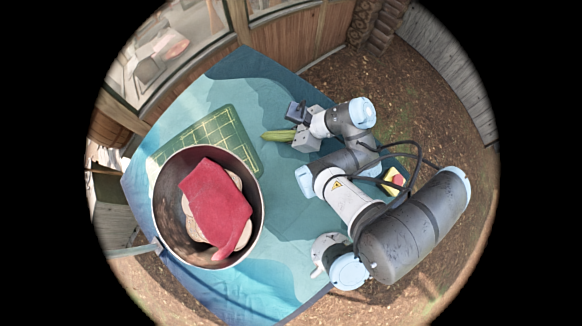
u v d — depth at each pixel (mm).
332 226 521
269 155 560
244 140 565
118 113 465
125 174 530
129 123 579
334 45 1608
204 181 491
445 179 154
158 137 566
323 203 535
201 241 441
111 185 807
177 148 555
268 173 549
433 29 1135
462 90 1486
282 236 512
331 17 1106
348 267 306
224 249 416
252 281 478
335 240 459
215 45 697
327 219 525
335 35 1429
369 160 332
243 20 672
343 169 324
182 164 450
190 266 476
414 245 123
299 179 328
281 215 525
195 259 384
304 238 512
